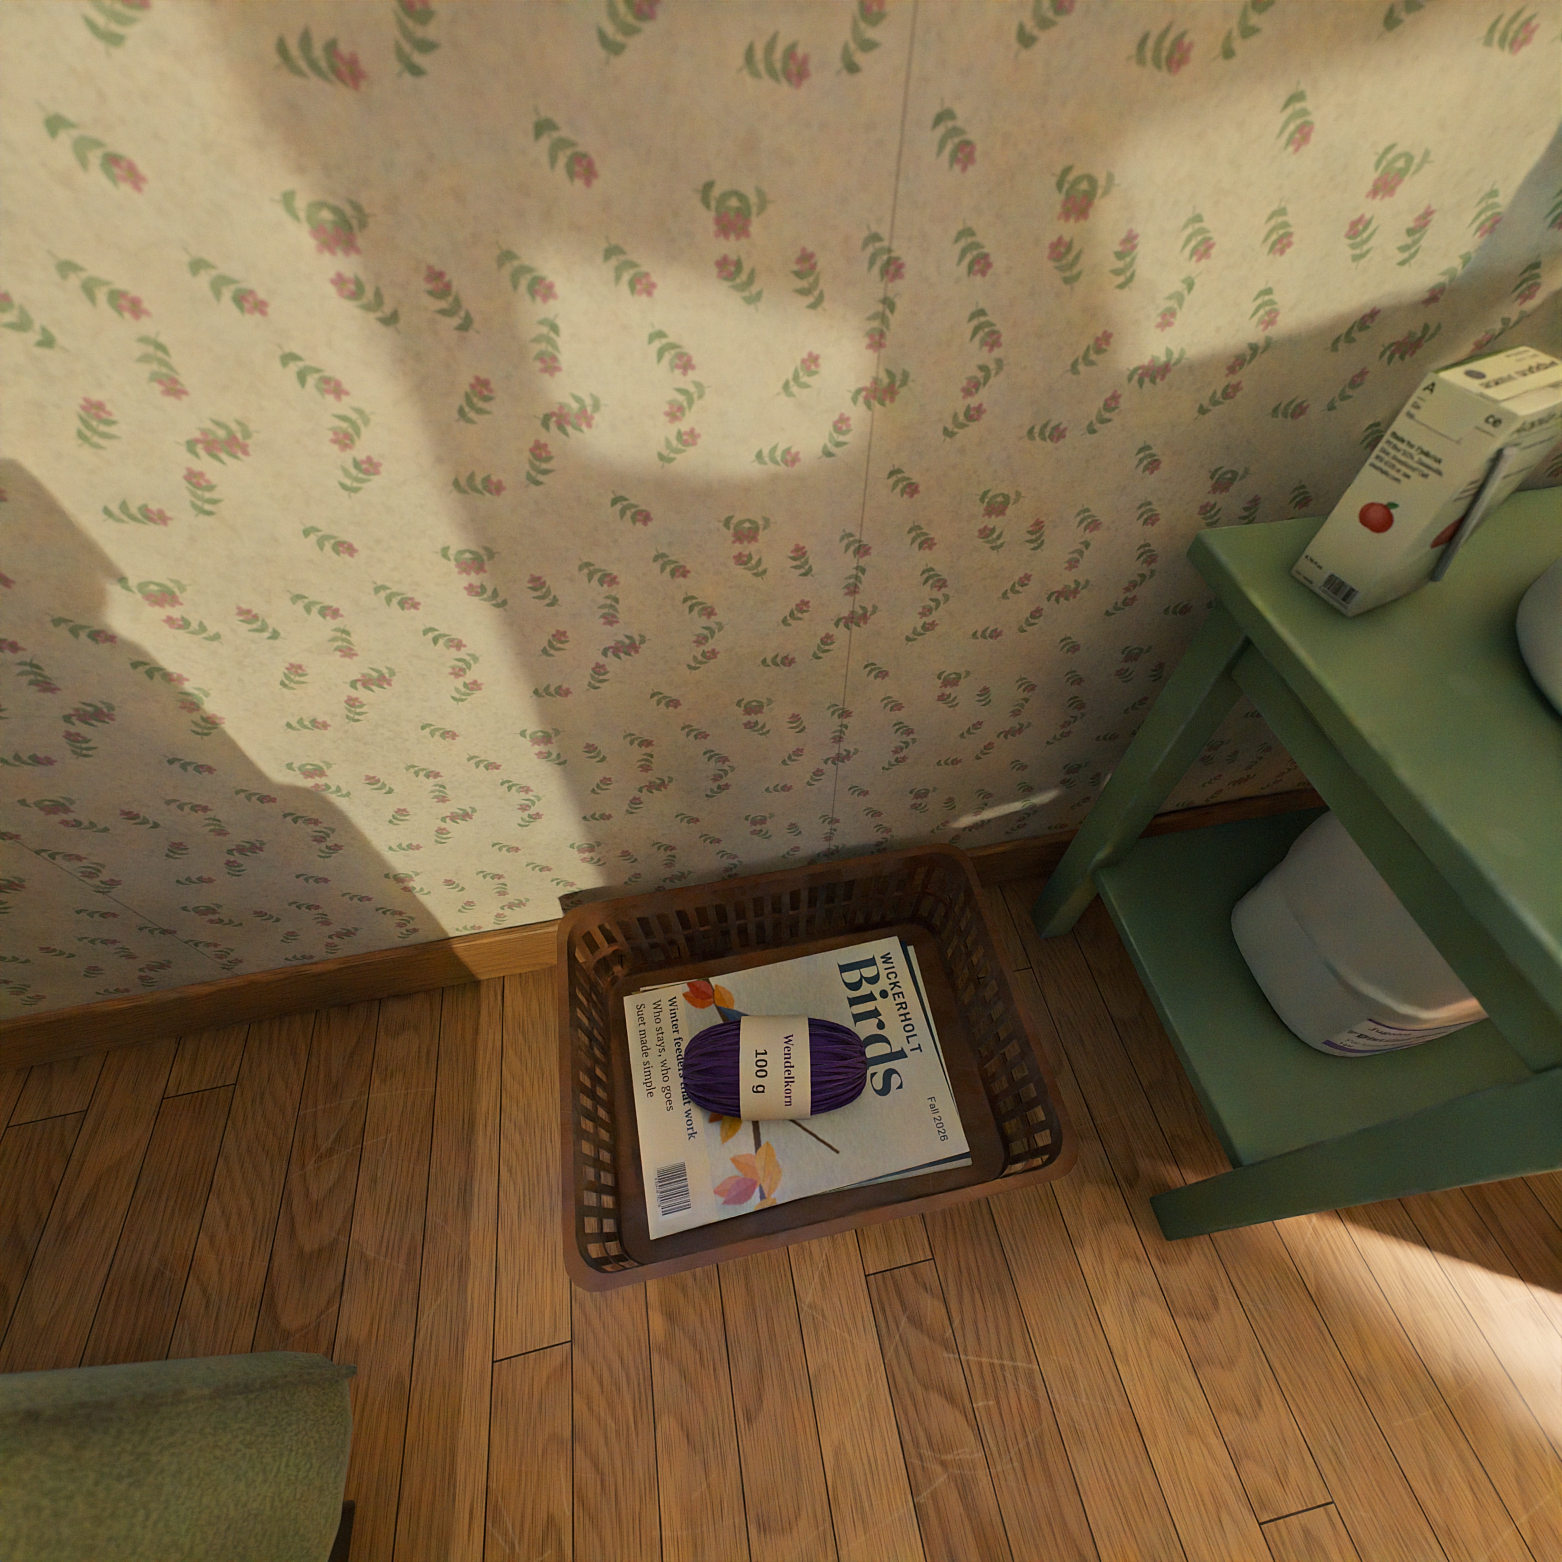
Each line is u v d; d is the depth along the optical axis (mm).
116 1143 636
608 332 303
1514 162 329
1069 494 418
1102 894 649
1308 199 321
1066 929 759
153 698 398
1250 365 377
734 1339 569
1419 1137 368
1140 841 670
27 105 226
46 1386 286
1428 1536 524
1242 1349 577
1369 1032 518
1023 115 276
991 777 642
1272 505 457
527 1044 692
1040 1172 525
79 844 474
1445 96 303
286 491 326
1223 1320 587
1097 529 443
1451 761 329
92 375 280
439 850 560
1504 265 365
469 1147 640
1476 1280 610
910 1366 563
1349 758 348
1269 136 299
